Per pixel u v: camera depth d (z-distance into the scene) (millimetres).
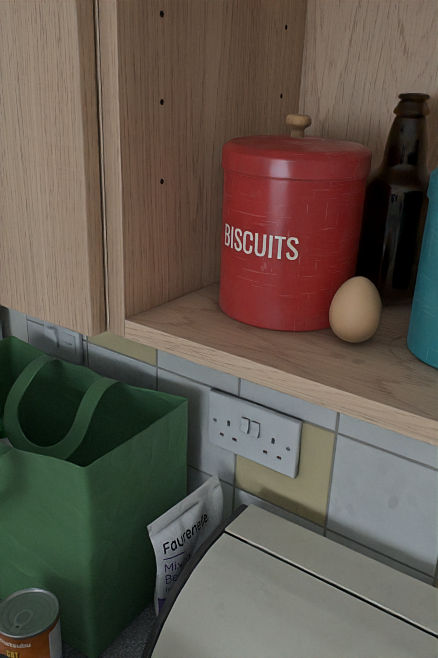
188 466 1019
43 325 1129
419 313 503
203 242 635
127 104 507
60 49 491
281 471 893
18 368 1109
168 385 991
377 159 684
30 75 517
